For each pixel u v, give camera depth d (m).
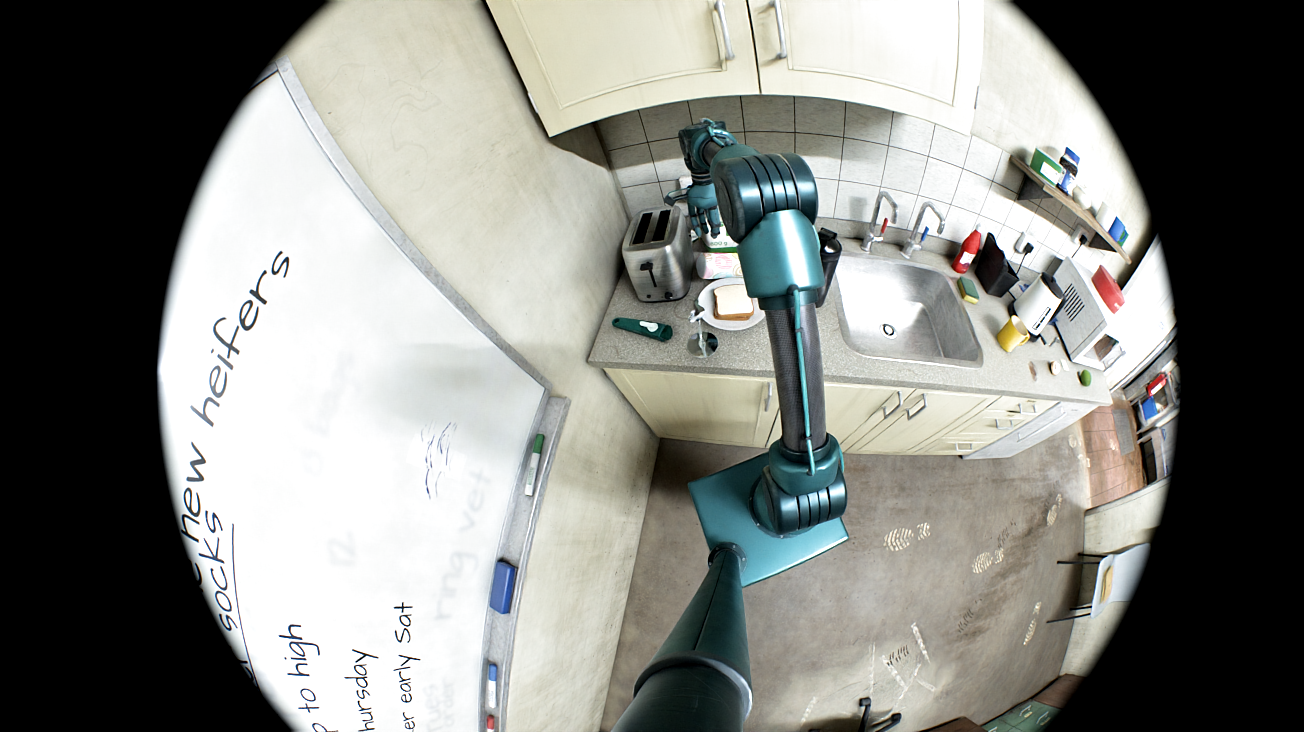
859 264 0.790
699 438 1.353
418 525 0.302
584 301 0.782
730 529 0.596
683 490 1.429
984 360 0.504
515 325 0.537
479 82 0.265
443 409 0.370
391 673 0.144
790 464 0.370
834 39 0.192
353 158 0.138
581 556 0.811
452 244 0.357
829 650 0.849
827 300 0.717
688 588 1.180
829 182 0.679
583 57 0.301
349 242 0.179
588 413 0.851
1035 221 0.336
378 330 0.250
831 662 0.809
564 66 0.316
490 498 0.464
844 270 0.832
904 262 0.723
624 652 1.051
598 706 0.815
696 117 0.600
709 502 0.637
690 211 0.668
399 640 0.193
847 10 0.126
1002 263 0.462
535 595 0.576
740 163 0.244
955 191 0.487
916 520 1.030
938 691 0.436
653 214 0.763
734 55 0.279
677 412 1.094
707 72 0.322
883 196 0.581
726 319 0.743
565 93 0.375
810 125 0.536
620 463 1.094
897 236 0.737
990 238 0.486
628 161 0.765
